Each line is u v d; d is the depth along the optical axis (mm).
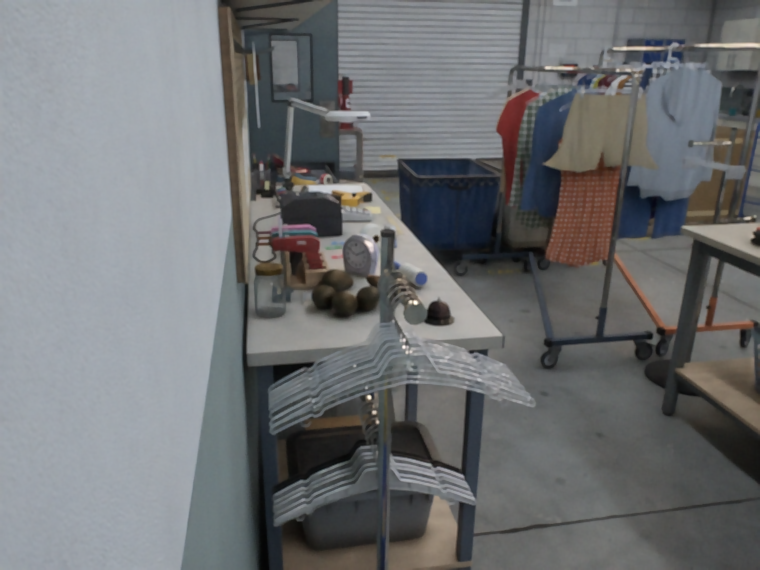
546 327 3423
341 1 7815
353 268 1939
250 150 4486
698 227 2622
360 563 1766
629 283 4177
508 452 2596
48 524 176
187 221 539
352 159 8509
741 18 8289
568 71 3468
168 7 491
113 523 245
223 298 920
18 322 163
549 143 3403
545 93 3564
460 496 1331
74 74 225
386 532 1255
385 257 1056
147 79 377
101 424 236
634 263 5053
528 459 2552
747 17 8187
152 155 381
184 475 442
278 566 1662
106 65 275
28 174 175
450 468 1414
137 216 325
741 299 4307
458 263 4706
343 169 7691
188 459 466
